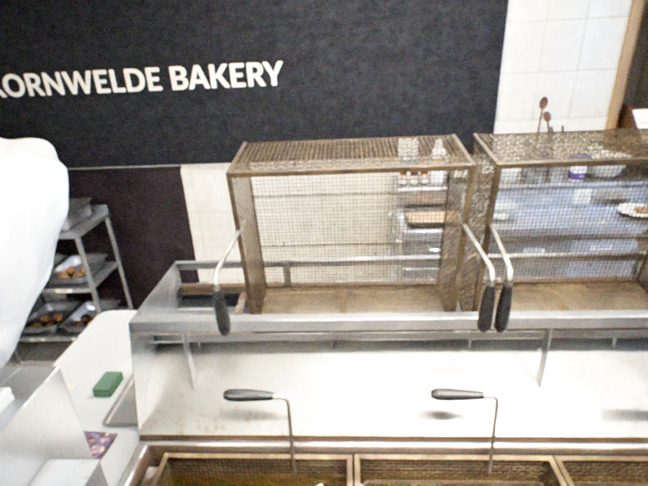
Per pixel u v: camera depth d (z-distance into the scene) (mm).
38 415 834
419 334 1147
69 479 810
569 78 2443
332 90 2506
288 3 2335
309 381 1137
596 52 2383
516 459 1027
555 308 1261
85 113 2626
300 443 1077
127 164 2744
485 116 2525
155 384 1159
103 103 2596
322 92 2513
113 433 1338
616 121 2510
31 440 815
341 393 1116
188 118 2609
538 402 1075
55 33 2451
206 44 2437
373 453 1068
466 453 1053
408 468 1066
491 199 945
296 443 1077
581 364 1115
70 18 2415
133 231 2949
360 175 2726
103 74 2529
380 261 1278
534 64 2422
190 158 2709
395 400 1099
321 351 1176
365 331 1156
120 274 2914
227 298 1384
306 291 1329
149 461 1096
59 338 2742
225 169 2750
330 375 1141
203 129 2632
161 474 1059
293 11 2350
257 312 1209
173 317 1073
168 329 1064
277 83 2504
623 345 1133
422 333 1146
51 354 2917
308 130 2605
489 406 1077
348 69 2456
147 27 2416
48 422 861
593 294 1309
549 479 1038
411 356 1153
